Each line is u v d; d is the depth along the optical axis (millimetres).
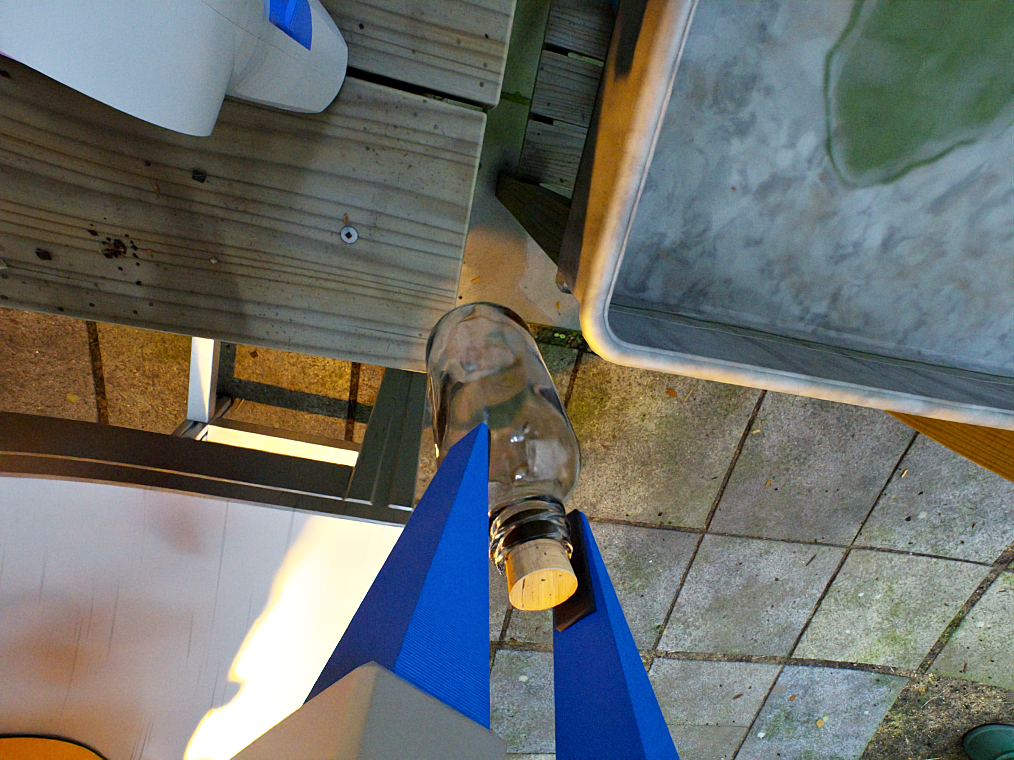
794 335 407
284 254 234
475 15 207
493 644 1567
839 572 1626
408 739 51
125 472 272
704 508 1450
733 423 1344
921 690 1916
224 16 99
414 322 254
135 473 274
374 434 376
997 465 746
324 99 199
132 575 287
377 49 207
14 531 268
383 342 256
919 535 1602
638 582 1533
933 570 1670
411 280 246
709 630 1658
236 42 106
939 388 349
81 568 281
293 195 225
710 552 1520
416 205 233
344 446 1083
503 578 1461
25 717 314
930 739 2023
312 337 251
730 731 1895
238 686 331
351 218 232
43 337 1049
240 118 211
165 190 218
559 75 702
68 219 219
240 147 215
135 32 89
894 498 1525
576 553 130
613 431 1307
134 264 228
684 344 305
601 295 264
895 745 2029
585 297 267
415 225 236
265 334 248
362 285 244
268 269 236
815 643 1751
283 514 284
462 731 56
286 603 309
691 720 1838
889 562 1634
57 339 1053
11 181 214
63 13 85
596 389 1251
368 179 226
